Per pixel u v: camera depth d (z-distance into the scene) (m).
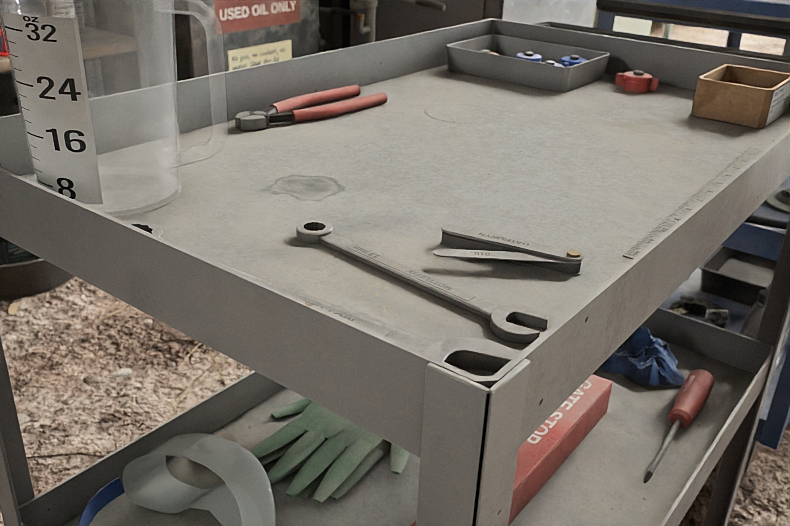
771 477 1.546
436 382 0.305
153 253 0.404
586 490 0.807
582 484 0.815
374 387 0.333
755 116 0.795
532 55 0.976
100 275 0.445
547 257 0.483
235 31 2.655
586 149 0.714
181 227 0.525
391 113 0.797
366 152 0.682
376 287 0.459
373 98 0.809
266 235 0.519
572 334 0.350
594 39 0.998
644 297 0.426
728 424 0.841
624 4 1.224
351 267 0.481
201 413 0.844
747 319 1.495
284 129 0.734
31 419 1.620
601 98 0.887
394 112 0.801
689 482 0.755
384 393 0.330
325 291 0.452
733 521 1.434
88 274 0.453
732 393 0.973
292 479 0.805
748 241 1.330
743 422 1.049
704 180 0.650
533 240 0.528
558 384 0.355
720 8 1.237
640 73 0.918
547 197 0.601
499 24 1.072
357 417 0.347
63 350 1.854
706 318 1.828
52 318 1.982
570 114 0.820
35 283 2.063
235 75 0.741
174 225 0.527
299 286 0.457
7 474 0.643
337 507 0.772
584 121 0.798
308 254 0.495
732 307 1.893
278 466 0.800
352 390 0.342
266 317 0.363
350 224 0.540
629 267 0.390
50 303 2.049
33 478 1.465
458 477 0.315
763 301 1.467
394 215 0.558
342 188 0.602
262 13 2.727
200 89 0.713
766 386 0.993
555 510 0.779
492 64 0.943
